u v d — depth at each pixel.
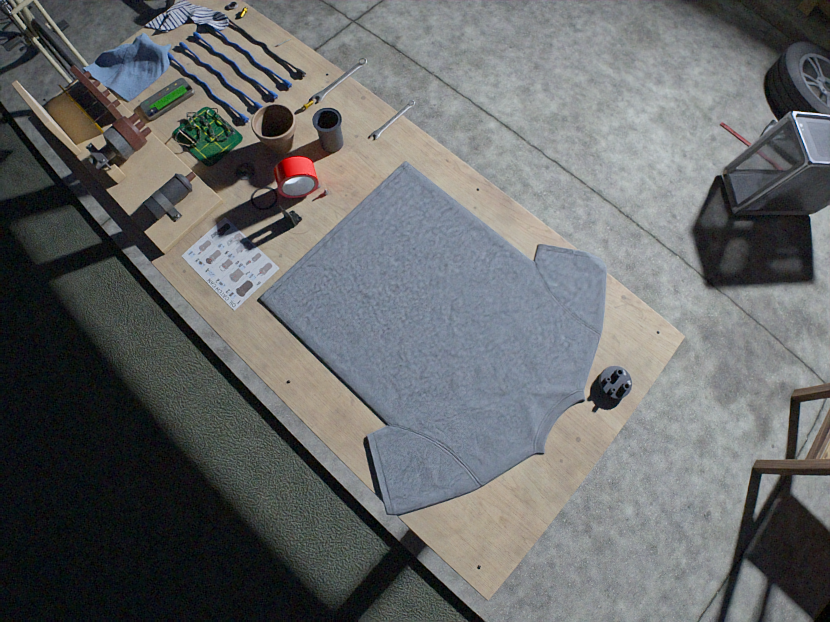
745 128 2.233
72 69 1.227
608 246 2.009
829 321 1.897
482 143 2.178
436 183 1.195
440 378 1.030
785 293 1.941
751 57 2.403
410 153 1.224
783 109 2.227
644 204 2.078
